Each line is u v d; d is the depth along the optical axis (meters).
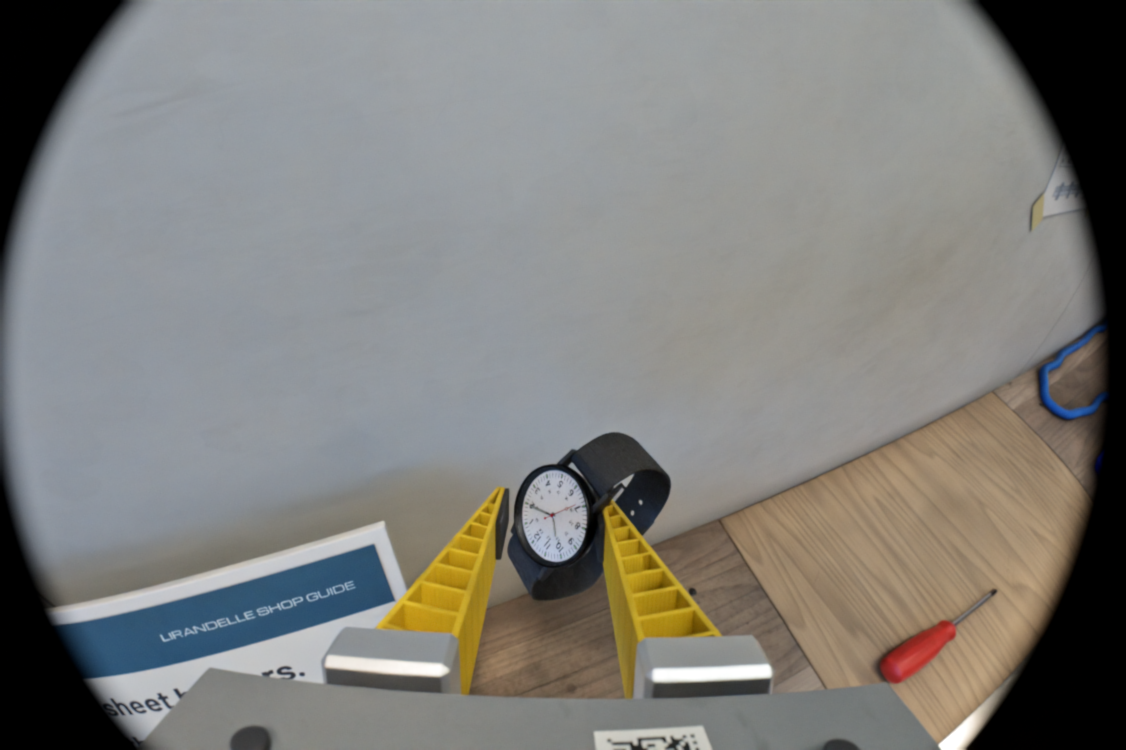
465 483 0.327
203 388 0.205
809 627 0.472
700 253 0.262
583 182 0.208
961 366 0.559
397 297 0.213
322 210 0.176
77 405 0.185
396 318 0.220
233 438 0.230
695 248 0.259
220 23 0.126
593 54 0.173
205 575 0.226
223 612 0.230
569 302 0.252
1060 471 0.591
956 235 0.351
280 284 0.188
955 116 0.262
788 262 0.295
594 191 0.213
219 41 0.129
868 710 0.071
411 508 0.323
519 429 0.308
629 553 0.149
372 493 0.298
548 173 0.199
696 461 0.436
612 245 0.237
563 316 0.257
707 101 0.202
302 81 0.146
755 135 0.223
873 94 0.230
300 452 0.253
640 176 0.216
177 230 0.159
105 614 0.210
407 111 0.164
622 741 0.068
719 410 0.388
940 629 0.440
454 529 0.362
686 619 0.110
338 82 0.150
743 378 0.368
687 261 0.263
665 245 0.249
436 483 0.315
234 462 0.240
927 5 0.202
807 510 0.568
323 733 0.067
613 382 0.312
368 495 0.298
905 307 0.395
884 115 0.242
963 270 0.394
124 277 0.162
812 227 0.282
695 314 0.296
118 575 0.263
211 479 0.242
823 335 0.371
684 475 0.446
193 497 0.245
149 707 0.228
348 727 0.069
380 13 0.141
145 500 0.233
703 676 0.084
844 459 0.604
